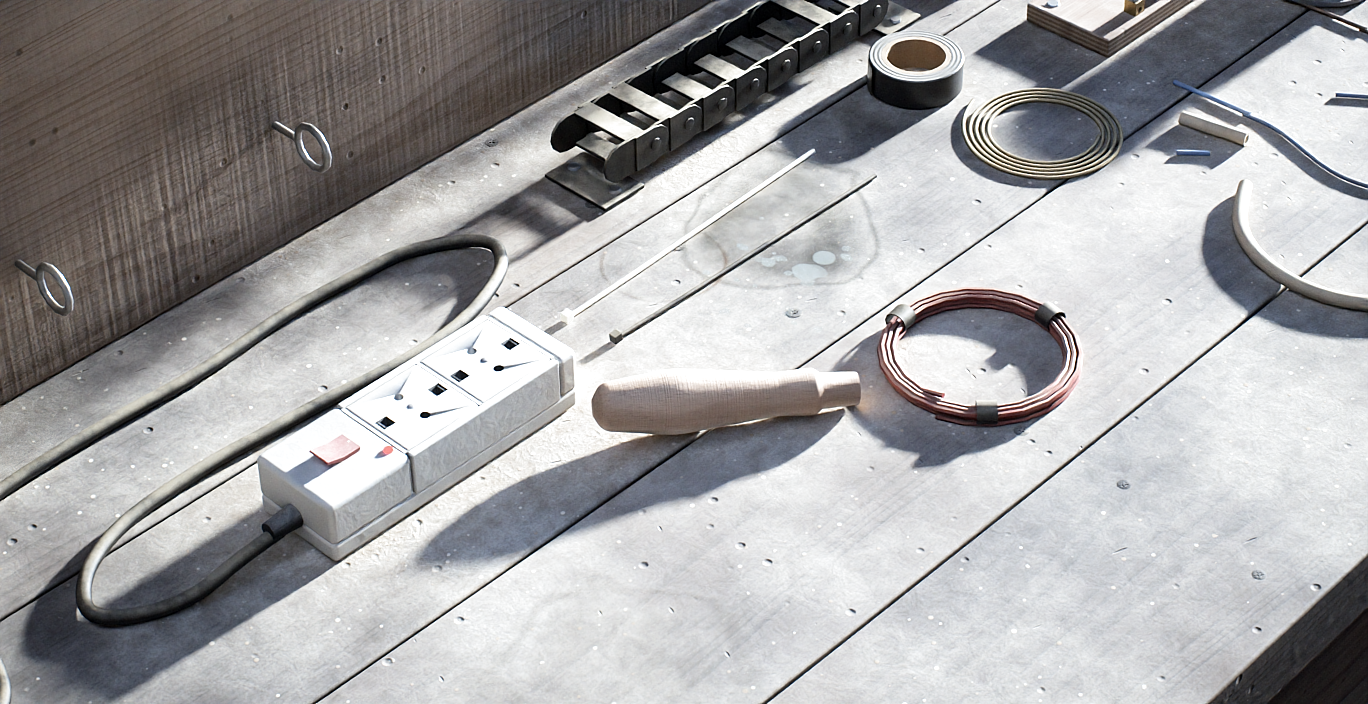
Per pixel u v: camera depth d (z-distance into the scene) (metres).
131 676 1.243
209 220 1.457
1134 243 1.502
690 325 1.448
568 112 1.609
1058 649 1.253
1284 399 1.394
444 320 1.453
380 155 1.536
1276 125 1.592
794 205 1.533
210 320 1.454
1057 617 1.270
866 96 1.620
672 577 1.294
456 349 1.378
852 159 1.569
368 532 1.310
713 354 1.428
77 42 1.346
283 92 1.462
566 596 1.284
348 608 1.279
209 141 1.436
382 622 1.271
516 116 1.606
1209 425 1.378
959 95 1.620
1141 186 1.545
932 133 1.589
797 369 1.384
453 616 1.274
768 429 1.380
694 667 1.246
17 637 1.263
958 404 1.382
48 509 1.334
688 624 1.269
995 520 1.328
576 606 1.279
